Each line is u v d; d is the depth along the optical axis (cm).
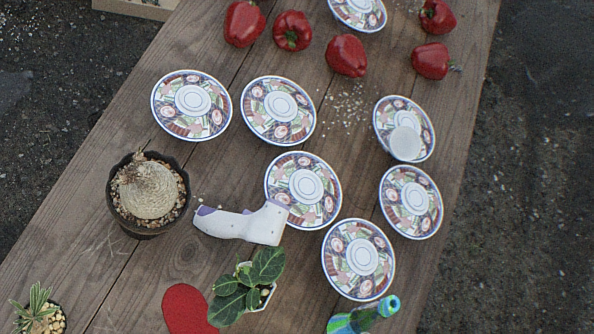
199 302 99.1
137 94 113.4
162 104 104.4
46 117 198.8
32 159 193.8
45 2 215.8
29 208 188.2
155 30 209.9
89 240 103.9
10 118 199.2
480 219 181.4
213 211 101.1
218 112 103.4
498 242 178.2
